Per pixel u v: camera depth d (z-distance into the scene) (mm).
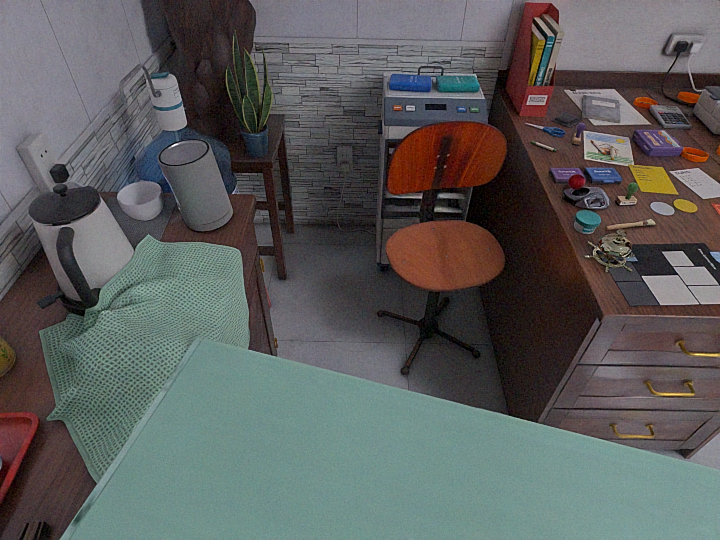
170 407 329
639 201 1345
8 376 842
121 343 772
